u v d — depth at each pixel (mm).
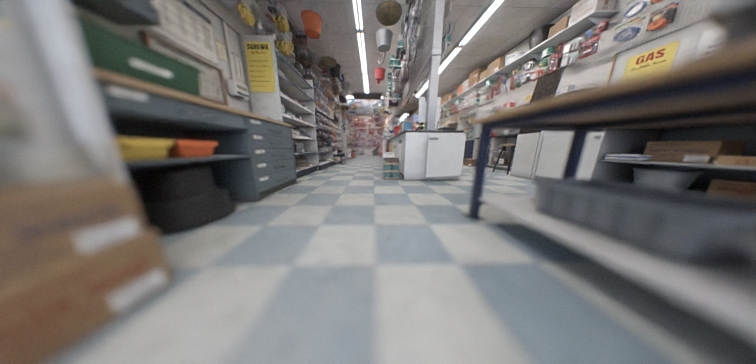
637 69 1692
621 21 1792
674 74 296
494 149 3340
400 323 380
